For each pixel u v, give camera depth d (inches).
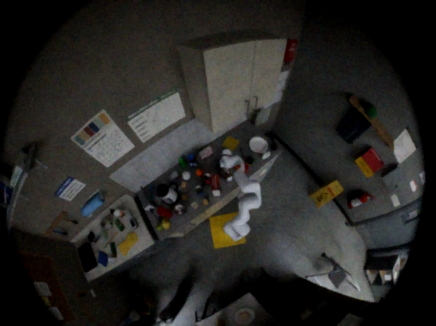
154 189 56.96
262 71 31.11
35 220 22.80
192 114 45.54
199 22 21.31
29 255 14.61
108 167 38.23
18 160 9.62
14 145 8.95
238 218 36.30
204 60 20.96
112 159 37.27
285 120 84.20
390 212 32.96
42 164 19.27
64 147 22.92
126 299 53.12
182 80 33.17
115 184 45.52
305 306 36.09
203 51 19.29
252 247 74.57
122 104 27.82
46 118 14.94
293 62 51.10
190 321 56.15
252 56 25.32
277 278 64.37
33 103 10.01
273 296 47.57
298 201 82.67
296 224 76.77
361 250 57.94
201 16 20.04
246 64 26.60
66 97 16.40
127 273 70.93
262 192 87.97
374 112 26.50
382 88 19.40
